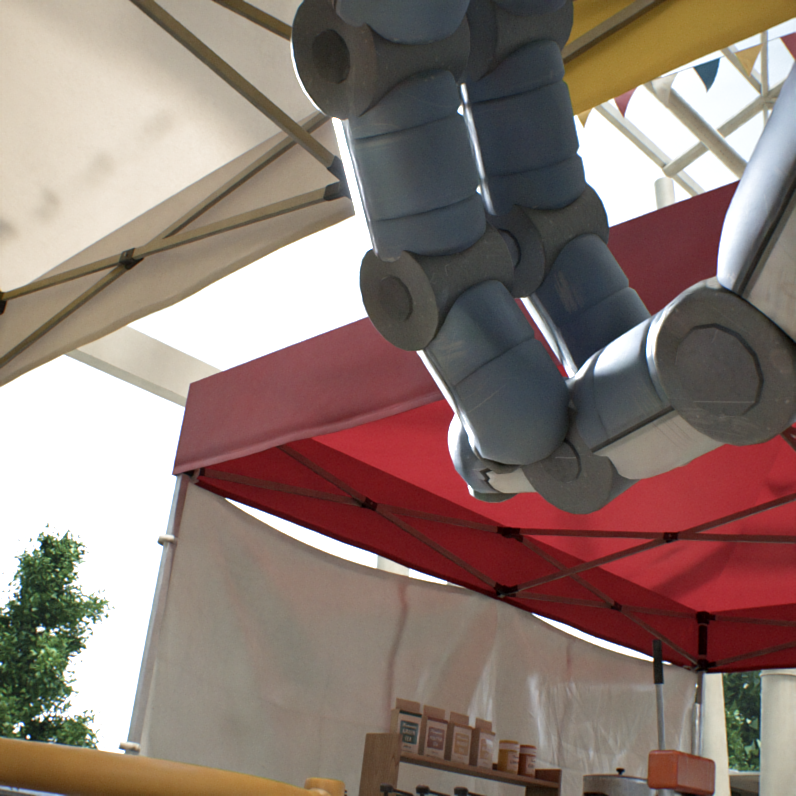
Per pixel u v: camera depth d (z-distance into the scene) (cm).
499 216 16.6
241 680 334.6
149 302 232.5
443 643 401.5
